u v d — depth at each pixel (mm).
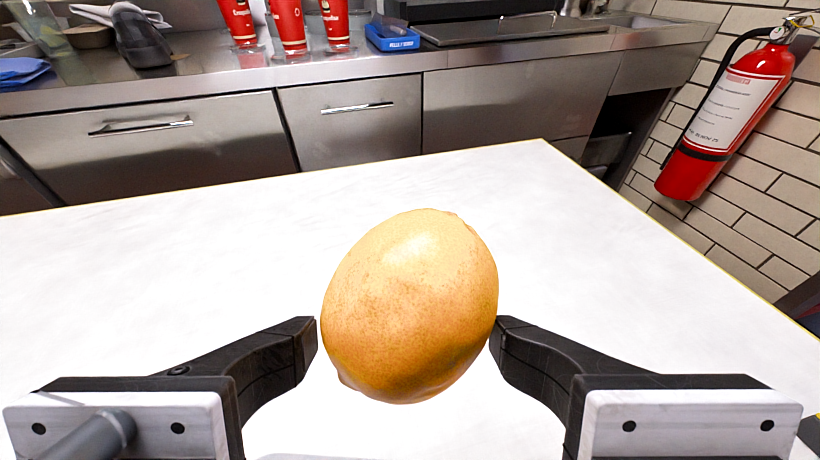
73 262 500
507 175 658
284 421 316
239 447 73
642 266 456
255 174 799
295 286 448
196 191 649
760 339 366
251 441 304
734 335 371
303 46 778
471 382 339
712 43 892
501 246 497
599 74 872
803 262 802
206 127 696
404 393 114
